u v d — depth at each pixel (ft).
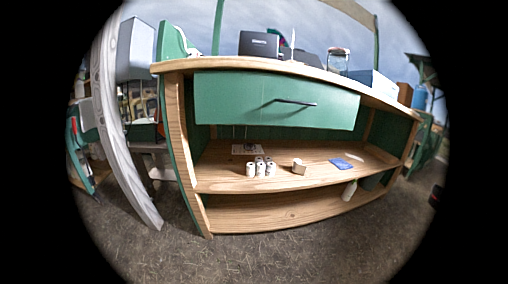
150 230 1.709
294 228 2.306
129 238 1.315
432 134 2.965
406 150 2.082
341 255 1.536
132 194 1.328
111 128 0.978
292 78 0.982
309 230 2.227
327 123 1.198
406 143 2.153
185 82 1.340
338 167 2.011
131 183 1.323
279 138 3.404
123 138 1.219
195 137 1.887
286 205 2.518
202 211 1.615
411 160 3.864
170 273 1.087
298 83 1.005
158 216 1.879
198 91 0.922
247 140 3.046
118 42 0.726
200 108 0.980
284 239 2.061
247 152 2.424
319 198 2.688
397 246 1.177
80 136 1.068
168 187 3.058
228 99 0.987
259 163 1.749
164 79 0.871
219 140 2.926
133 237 1.383
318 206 2.451
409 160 3.871
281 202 2.602
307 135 3.491
